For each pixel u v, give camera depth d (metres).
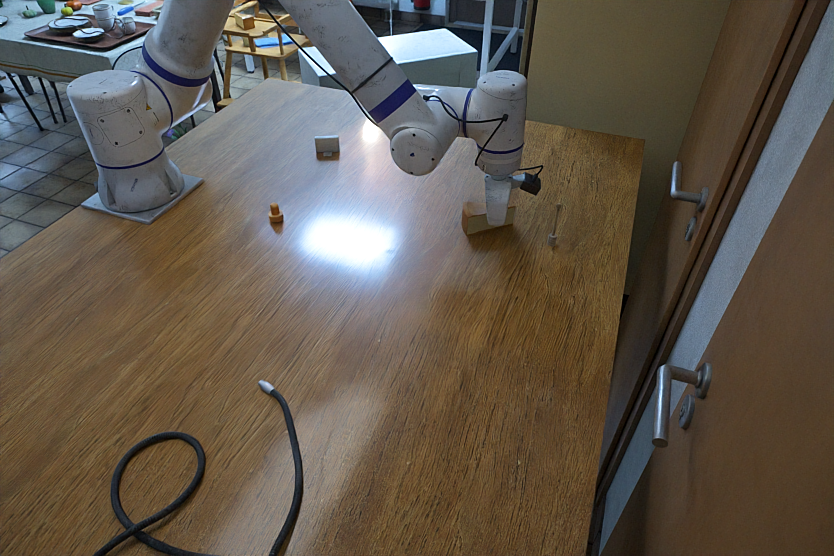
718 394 0.723
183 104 1.386
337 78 2.412
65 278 1.195
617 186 1.480
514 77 1.104
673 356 1.232
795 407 0.493
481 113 1.123
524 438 0.906
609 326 1.095
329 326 1.092
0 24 2.923
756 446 0.557
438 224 1.348
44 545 0.775
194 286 1.178
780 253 0.628
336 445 0.895
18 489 0.837
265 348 1.049
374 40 1.000
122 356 1.033
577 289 1.176
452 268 1.225
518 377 1.000
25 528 0.793
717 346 0.784
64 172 3.238
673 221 1.498
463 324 1.098
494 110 1.103
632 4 1.619
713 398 0.741
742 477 0.573
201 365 1.017
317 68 2.434
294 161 1.571
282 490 0.837
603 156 1.600
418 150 1.043
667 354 1.276
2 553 0.767
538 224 1.350
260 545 0.777
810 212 0.571
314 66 2.451
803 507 0.436
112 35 2.795
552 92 1.859
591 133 1.706
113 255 1.254
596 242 1.297
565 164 1.565
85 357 1.030
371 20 5.365
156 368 1.012
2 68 2.877
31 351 1.041
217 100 3.443
